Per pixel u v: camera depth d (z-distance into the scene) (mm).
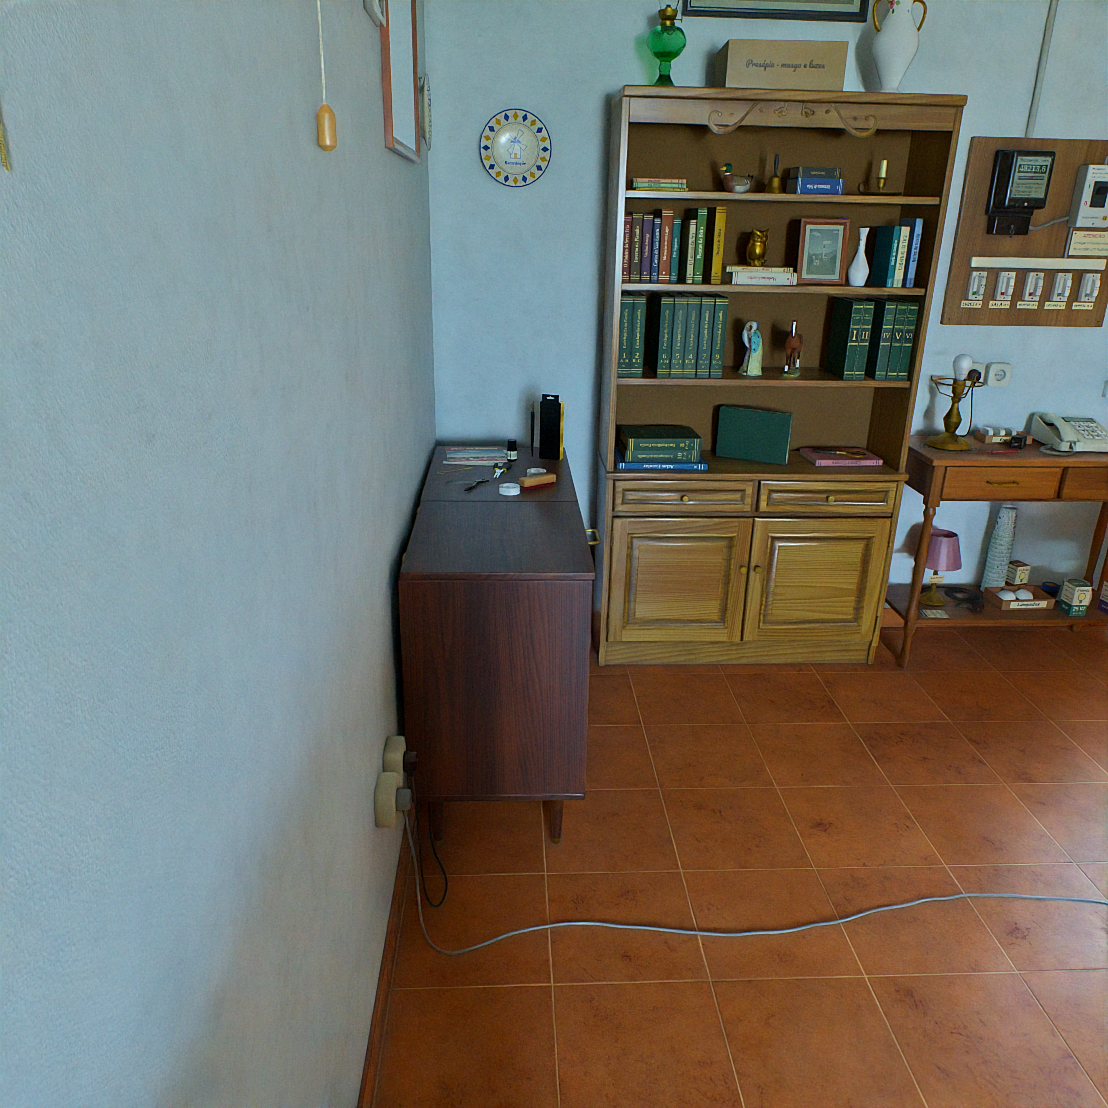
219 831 782
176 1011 680
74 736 520
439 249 2941
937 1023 1774
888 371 2871
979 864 2219
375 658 1710
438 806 2193
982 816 2398
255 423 893
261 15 914
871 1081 1651
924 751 2689
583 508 3285
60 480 503
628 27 2742
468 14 2708
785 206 2920
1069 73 2853
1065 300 3062
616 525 2952
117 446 577
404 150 2038
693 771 2567
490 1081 1635
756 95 2519
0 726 444
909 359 2862
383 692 1822
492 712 2023
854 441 3215
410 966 1881
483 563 1947
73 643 518
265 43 929
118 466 578
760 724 2814
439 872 2151
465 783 2087
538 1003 1799
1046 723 2854
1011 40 2810
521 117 2797
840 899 2093
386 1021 1753
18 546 460
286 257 1018
